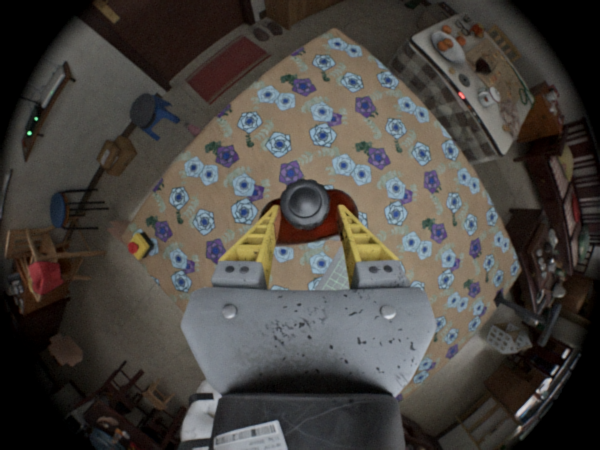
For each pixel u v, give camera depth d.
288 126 0.627
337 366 0.055
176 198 0.641
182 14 0.888
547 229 1.023
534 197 1.506
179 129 1.437
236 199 0.643
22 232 0.718
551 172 1.067
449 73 0.731
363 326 0.066
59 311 1.374
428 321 0.066
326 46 0.602
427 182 0.644
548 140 1.045
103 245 1.504
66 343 1.468
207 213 0.646
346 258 0.122
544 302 1.126
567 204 1.052
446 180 0.644
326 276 0.662
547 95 0.808
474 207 0.652
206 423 0.303
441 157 0.637
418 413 1.699
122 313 1.558
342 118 0.626
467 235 0.660
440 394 1.679
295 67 0.609
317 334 0.065
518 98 0.722
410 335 0.061
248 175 0.638
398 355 0.056
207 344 0.061
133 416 1.706
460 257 0.667
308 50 0.603
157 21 0.802
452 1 1.026
